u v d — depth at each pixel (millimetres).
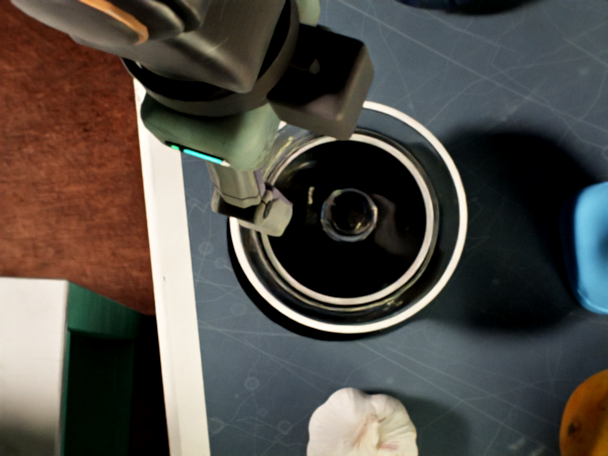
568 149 692
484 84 694
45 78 1560
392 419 643
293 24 351
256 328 682
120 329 1235
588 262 652
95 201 1550
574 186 690
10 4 1566
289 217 480
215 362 681
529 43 696
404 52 695
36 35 1564
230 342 681
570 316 685
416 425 680
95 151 1554
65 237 1546
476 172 690
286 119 383
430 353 683
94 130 1556
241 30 314
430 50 695
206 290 683
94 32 275
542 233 688
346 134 380
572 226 668
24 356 855
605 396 631
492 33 696
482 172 690
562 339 684
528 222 689
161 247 685
